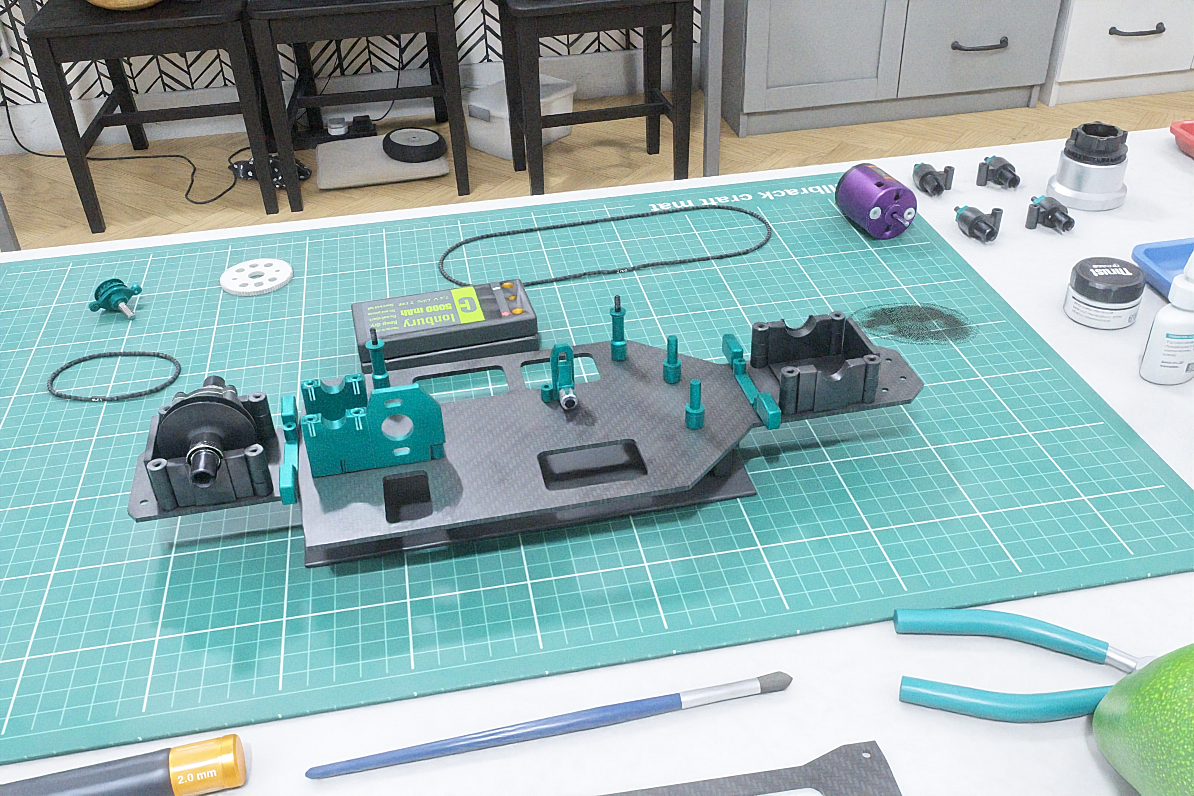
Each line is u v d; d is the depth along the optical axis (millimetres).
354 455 475
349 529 449
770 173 815
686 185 803
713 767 395
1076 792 382
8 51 2752
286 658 440
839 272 683
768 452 538
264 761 404
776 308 650
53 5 2371
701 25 3031
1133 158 815
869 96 2800
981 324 628
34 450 560
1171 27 2841
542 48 3014
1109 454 528
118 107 2888
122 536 504
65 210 2602
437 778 395
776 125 2833
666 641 441
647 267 696
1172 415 556
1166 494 503
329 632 451
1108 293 611
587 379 595
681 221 748
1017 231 726
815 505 505
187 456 452
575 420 506
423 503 511
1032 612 451
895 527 491
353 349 628
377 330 595
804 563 474
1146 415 557
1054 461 525
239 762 391
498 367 546
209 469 444
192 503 464
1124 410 561
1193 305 552
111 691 429
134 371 617
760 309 649
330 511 459
